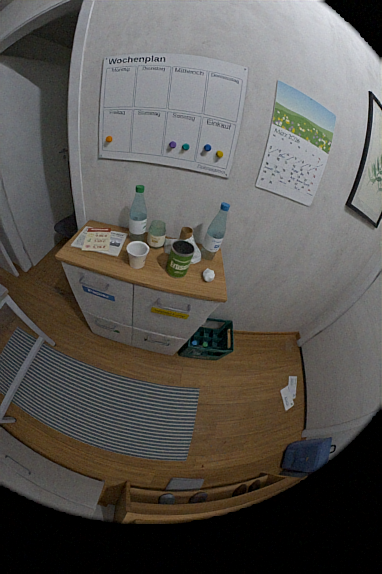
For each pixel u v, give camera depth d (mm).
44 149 1256
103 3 174
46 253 1670
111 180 649
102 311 735
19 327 954
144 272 543
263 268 704
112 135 533
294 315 862
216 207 605
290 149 391
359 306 405
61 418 490
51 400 578
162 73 369
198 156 510
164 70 361
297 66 195
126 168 606
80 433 432
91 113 501
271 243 619
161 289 505
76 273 593
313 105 256
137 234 627
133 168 600
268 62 240
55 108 1154
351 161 279
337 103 190
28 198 1257
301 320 883
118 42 312
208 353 974
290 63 201
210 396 710
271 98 320
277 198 509
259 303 857
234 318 1000
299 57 164
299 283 692
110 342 1036
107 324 830
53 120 1206
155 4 179
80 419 521
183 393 744
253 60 257
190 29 242
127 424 546
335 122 240
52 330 1021
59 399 603
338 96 167
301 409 373
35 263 1511
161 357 974
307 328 889
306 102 265
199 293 486
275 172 457
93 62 371
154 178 604
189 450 372
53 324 1064
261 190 515
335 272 570
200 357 929
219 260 618
